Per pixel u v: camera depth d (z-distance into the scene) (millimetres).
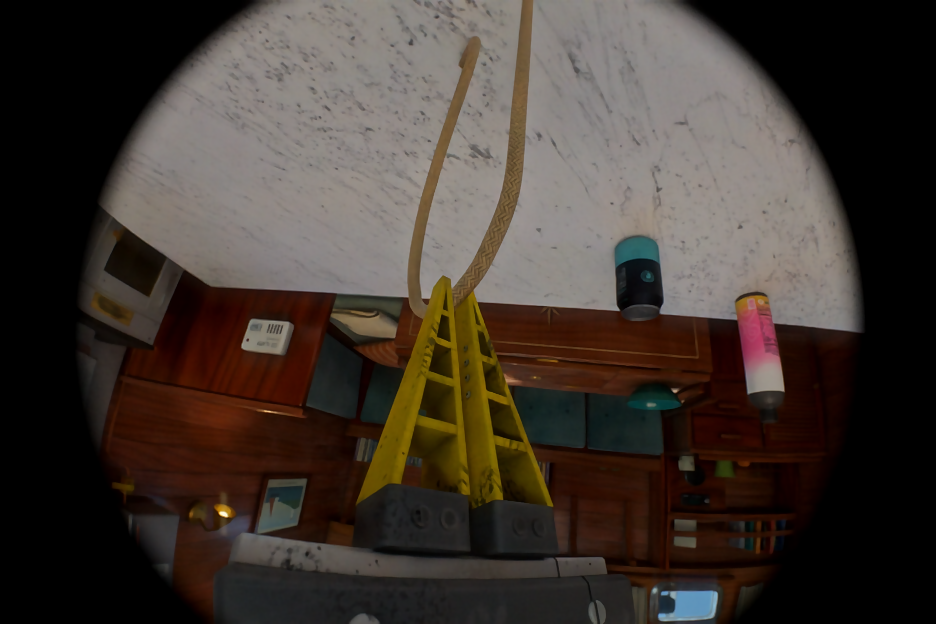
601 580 81
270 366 803
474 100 299
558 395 2198
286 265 648
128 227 561
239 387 792
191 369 827
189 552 1075
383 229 505
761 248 421
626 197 385
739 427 1728
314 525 1955
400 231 504
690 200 371
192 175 424
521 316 1086
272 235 552
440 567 70
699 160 319
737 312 538
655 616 1713
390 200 443
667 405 1117
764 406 467
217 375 811
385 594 54
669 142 307
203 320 878
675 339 1003
